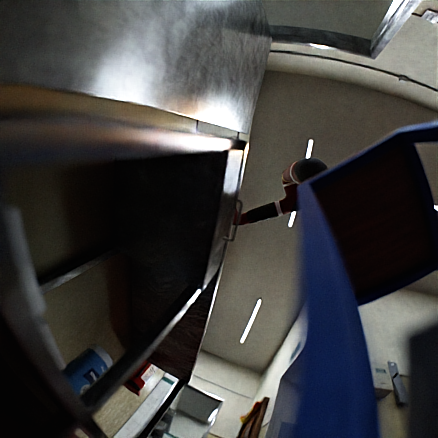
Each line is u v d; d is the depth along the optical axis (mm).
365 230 435
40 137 135
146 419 2273
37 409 501
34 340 152
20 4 191
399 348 1120
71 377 449
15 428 228
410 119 1708
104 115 663
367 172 412
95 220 747
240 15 868
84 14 302
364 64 1407
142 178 660
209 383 3138
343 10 1742
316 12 1919
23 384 462
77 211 662
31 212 504
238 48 999
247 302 3220
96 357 549
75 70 352
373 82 1684
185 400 4865
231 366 3551
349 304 82
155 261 707
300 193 398
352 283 466
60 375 185
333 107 2165
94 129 180
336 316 80
